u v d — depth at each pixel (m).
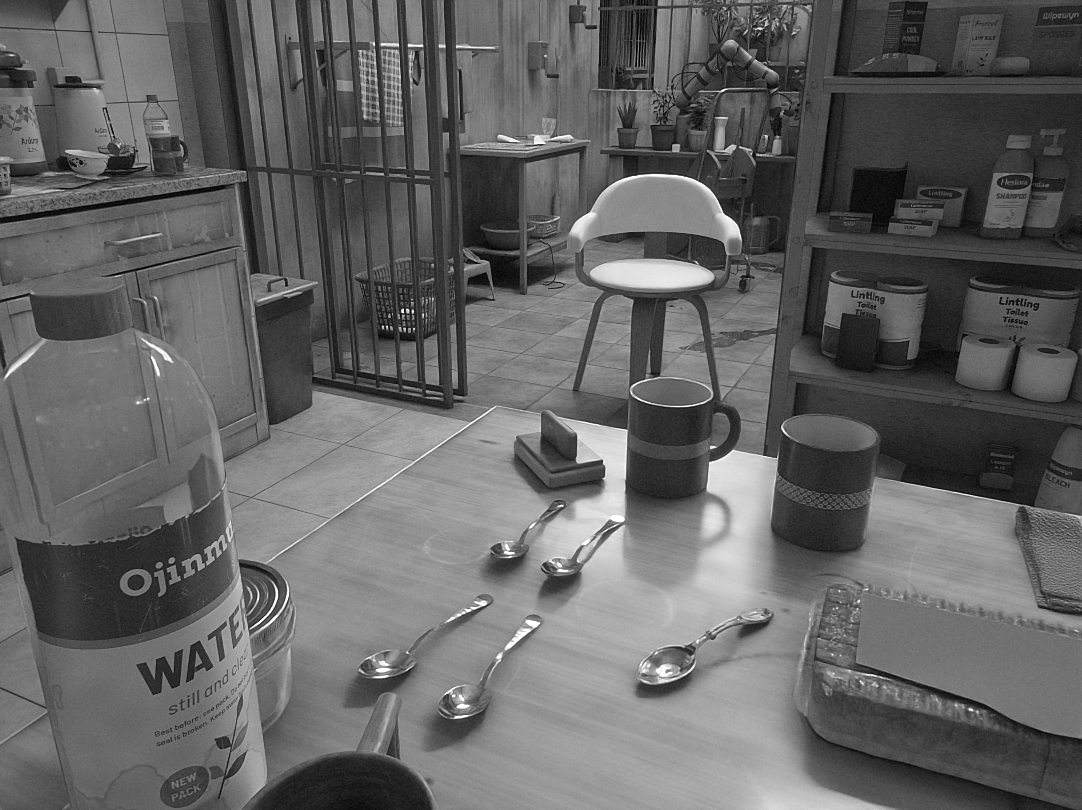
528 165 5.277
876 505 0.811
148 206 2.224
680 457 0.805
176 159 2.414
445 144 4.431
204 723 0.396
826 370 2.039
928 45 2.002
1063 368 1.822
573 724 0.542
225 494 0.392
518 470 0.877
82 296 0.338
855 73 1.870
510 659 0.600
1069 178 1.968
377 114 3.491
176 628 0.373
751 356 3.589
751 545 0.742
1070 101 1.922
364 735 0.418
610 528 0.761
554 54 5.348
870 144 2.120
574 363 3.501
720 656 0.604
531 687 0.574
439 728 0.539
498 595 0.672
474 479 0.858
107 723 0.376
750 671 0.590
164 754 0.388
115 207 2.141
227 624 0.398
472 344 3.734
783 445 0.733
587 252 5.544
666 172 5.837
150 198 2.604
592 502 0.814
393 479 0.857
